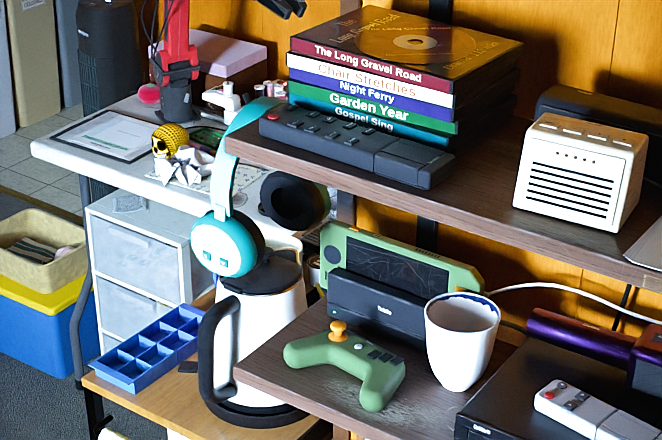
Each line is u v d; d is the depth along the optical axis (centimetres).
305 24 277.1
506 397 111.5
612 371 115.5
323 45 108.2
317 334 124.4
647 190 100.7
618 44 108.9
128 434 280.1
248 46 279.0
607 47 109.7
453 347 114.4
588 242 92.2
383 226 135.9
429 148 103.0
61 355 295.2
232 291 152.4
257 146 107.6
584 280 122.7
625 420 105.6
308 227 129.9
